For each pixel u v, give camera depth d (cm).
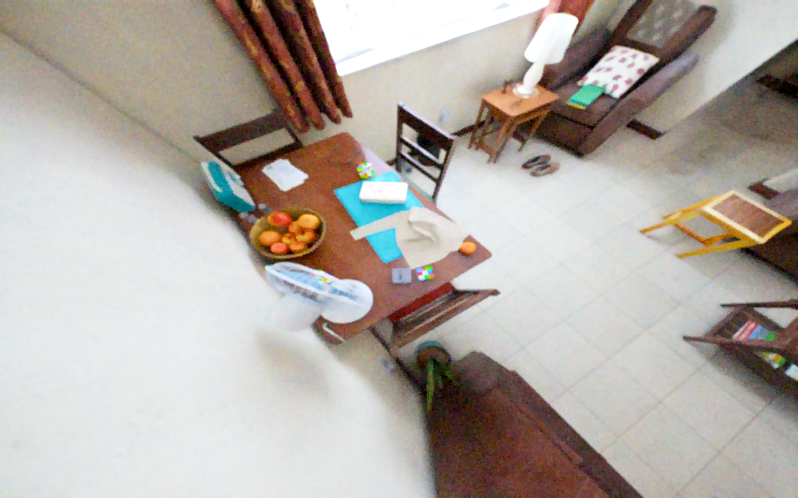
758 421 123.6
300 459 35.7
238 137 97.2
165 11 71.1
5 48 56.3
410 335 63.3
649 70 161.8
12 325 22.0
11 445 17.3
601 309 147.9
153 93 85.7
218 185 81.3
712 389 129.7
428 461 69.7
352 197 94.8
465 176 192.5
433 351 122.0
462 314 147.8
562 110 171.4
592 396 129.0
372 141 163.0
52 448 18.6
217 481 25.5
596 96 161.1
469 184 189.1
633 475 115.4
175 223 57.7
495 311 148.3
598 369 134.3
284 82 94.5
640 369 134.1
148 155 75.4
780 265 148.9
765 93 223.6
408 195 94.9
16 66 54.3
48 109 51.6
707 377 132.0
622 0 165.1
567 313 147.2
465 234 87.5
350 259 84.2
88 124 60.3
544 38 122.2
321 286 51.4
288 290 51.1
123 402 24.2
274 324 46.4
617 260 161.1
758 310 146.5
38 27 63.0
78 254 32.2
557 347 139.3
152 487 21.3
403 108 96.8
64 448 19.1
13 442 17.4
